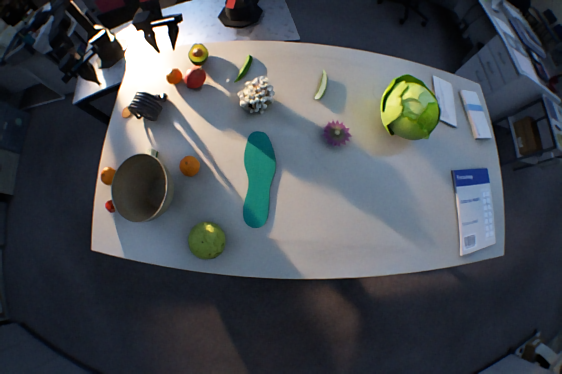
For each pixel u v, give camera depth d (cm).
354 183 59.9
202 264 55.3
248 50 68.0
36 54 86.0
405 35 162.6
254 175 59.6
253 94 56.9
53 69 109.1
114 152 60.9
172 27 48.0
